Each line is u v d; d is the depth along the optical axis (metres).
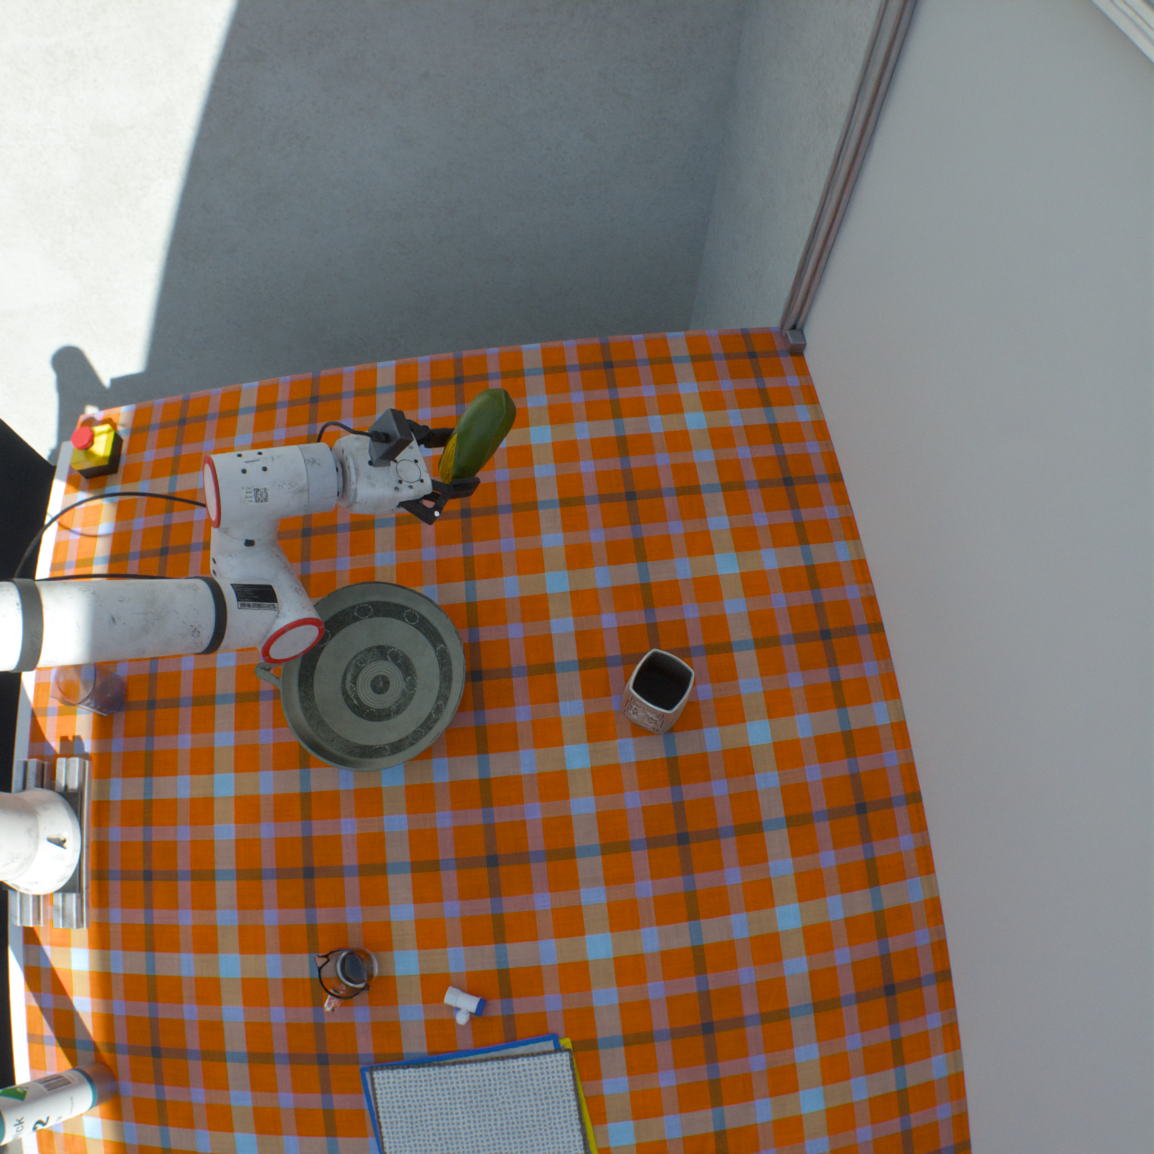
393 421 0.780
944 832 0.852
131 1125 0.750
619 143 1.463
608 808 0.921
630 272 1.851
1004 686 0.708
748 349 1.188
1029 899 0.660
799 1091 0.778
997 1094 0.688
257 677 0.988
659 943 0.856
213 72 1.132
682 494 1.086
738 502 1.080
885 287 0.862
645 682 0.977
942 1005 0.809
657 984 0.837
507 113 1.357
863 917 0.859
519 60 1.243
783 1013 0.818
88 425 1.159
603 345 1.191
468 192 1.537
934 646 0.860
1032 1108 0.614
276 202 1.459
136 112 1.162
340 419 1.145
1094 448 0.533
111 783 0.929
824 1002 0.820
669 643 1.001
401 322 1.903
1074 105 0.457
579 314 1.981
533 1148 0.754
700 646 0.999
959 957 0.806
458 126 1.369
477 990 0.836
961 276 0.689
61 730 0.956
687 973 0.841
